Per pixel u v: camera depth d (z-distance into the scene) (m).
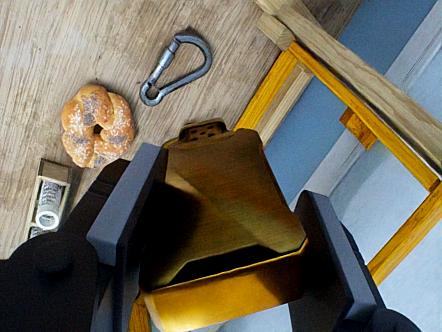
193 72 0.349
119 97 0.325
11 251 0.391
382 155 0.324
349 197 0.345
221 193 0.074
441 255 0.255
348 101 0.246
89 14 0.276
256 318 0.409
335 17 0.385
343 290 0.051
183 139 0.111
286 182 0.428
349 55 0.240
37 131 0.318
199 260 0.058
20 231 0.380
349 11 0.388
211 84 0.375
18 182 0.341
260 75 0.395
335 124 0.385
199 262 0.059
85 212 0.053
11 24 0.252
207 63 0.346
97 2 0.273
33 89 0.292
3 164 0.321
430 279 0.257
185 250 0.061
